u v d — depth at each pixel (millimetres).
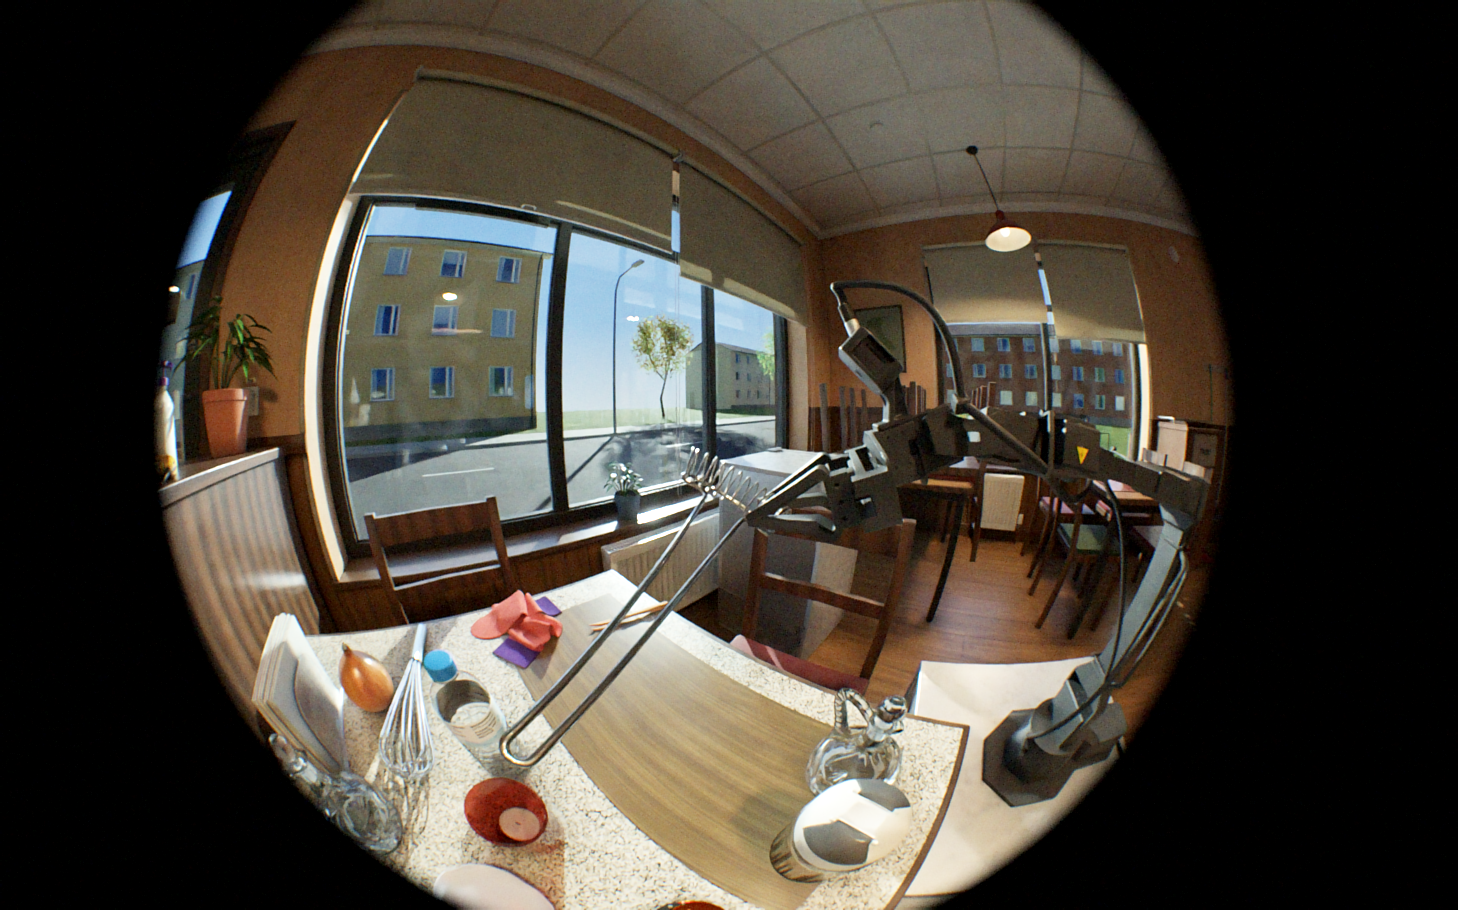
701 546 1386
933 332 2053
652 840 86
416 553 732
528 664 304
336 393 544
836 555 1048
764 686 296
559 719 224
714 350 1810
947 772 89
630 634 407
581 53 669
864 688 475
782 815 108
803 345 2346
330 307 479
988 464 1809
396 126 353
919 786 90
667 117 1204
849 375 2600
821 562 952
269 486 219
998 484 1584
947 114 744
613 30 561
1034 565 1006
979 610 983
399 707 141
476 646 311
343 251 467
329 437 522
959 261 1705
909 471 195
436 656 131
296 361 347
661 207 1223
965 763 122
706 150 1466
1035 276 1223
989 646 720
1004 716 158
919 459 192
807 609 962
